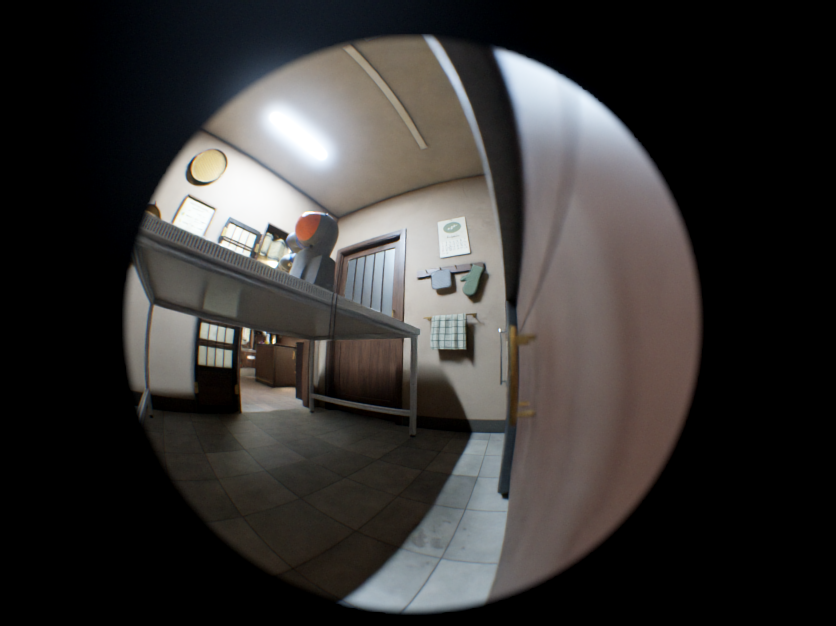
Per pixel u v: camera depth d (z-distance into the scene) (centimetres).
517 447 51.2
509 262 47.8
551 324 19.2
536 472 18.9
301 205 221.0
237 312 107.1
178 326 91.3
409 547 37.2
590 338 9.0
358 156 176.4
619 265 5.1
